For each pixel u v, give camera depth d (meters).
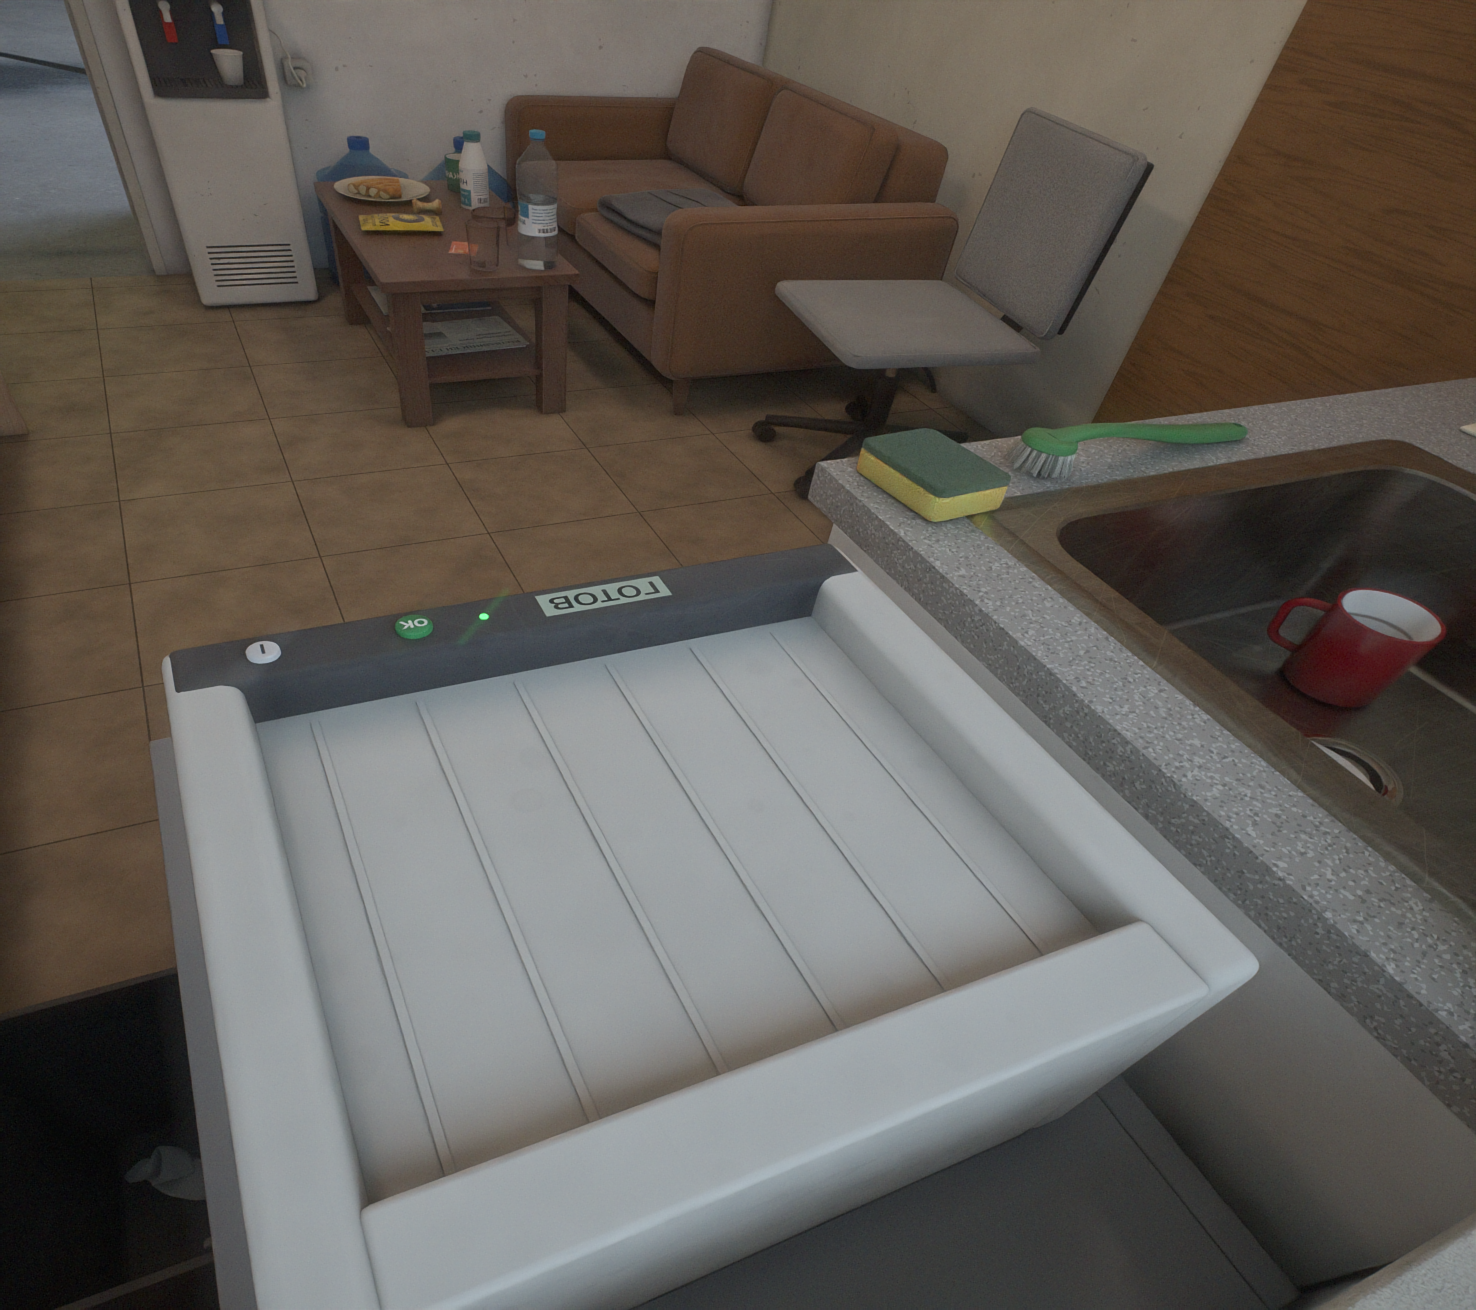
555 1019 0.383
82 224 3.269
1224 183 1.892
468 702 0.516
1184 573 0.847
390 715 0.503
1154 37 1.981
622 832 0.459
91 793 1.471
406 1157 0.340
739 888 0.441
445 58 2.854
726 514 2.247
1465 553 0.831
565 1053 0.373
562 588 0.547
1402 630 0.824
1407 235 1.636
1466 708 0.849
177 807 0.671
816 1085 0.344
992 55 2.359
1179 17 1.924
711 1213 0.331
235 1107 0.319
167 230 2.920
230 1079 0.326
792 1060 0.350
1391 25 1.575
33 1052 0.919
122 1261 1.010
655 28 3.006
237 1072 0.327
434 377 2.361
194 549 1.956
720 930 0.423
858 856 0.461
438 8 2.754
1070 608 0.637
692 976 0.405
